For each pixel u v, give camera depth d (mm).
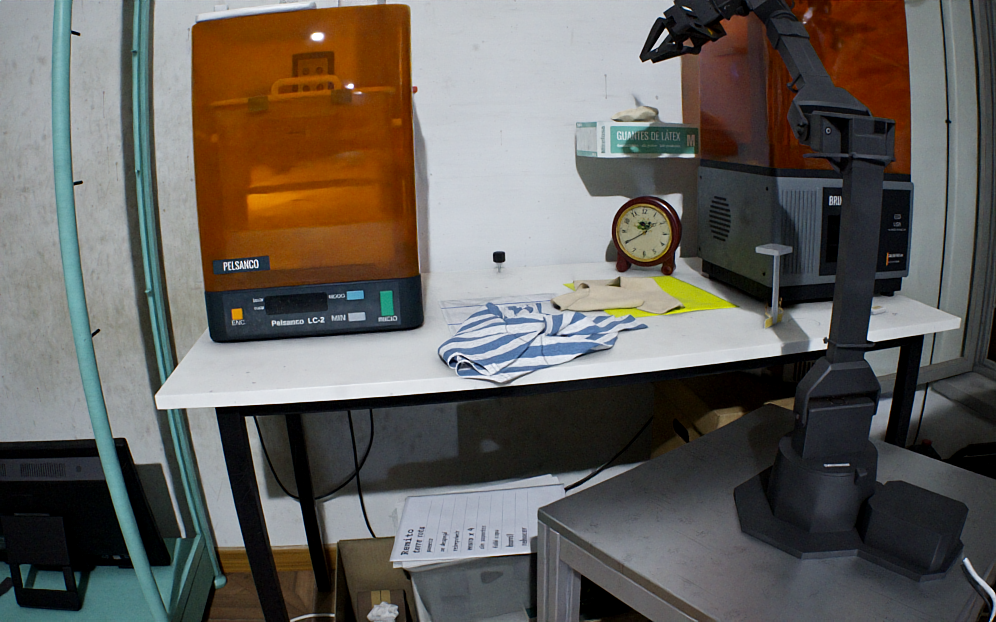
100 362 1326
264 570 836
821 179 987
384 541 1282
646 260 1295
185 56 1216
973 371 1729
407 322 965
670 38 937
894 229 1036
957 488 694
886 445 840
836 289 640
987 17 1459
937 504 583
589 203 1448
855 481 626
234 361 853
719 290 1164
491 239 1428
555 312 1050
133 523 961
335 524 1519
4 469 1047
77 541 1148
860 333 639
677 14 824
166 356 1283
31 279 1249
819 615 527
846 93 658
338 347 907
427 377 790
